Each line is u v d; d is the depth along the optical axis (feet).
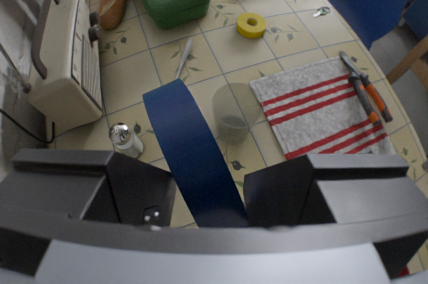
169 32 1.660
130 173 0.187
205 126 0.366
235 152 1.390
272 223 0.233
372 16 2.575
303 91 1.504
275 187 0.228
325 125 1.434
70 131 1.423
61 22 1.117
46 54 1.046
